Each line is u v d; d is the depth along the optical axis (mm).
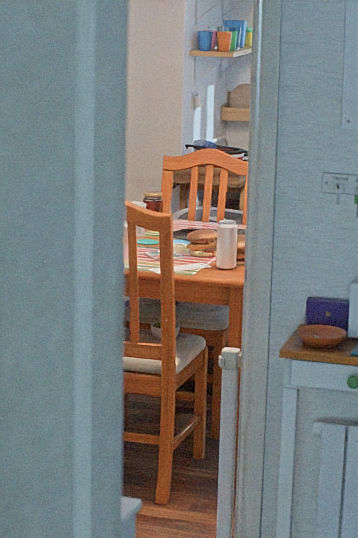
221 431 3649
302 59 3265
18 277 1400
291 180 3340
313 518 3520
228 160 5247
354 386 3119
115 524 1887
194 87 6668
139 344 4365
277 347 3445
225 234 4428
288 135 3317
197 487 4566
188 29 6477
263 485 3540
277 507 3293
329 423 3365
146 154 6605
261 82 3291
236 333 4442
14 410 1420
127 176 6659
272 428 3498
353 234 3324
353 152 3279
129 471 4693
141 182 6645
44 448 1514
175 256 4594
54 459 1548
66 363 1560
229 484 3677
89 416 1618
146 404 5394
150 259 4583
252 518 3550
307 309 3331
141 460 4798
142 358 4373
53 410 1532
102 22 1536
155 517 4313
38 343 1470
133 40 6497
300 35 3253
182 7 6391
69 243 1535
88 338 1595
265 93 3291
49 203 1465
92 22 1509
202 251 4619
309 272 3378
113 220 1637
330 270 3361
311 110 3286
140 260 4565
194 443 4796
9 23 1317
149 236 4951
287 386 3215
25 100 1374
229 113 7168
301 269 3382
